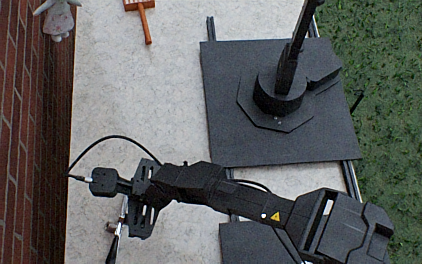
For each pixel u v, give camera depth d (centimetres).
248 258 100.0
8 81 103.4
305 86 112.3
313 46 128.8
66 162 162.1
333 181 112.9
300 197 64.4
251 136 114.1
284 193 110.5
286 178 112.3
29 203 111.2
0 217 90.2
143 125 116.3
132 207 83.8
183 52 127.8
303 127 116.4
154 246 102.3
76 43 126.6
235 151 111.8
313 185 112.0
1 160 93.8
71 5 206.9
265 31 133.5
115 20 131.4
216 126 114.7
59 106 158.7
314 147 113.9
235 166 110.0
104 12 132.5
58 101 157.8
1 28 101.8
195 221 105.7
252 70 122.4
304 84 112.6
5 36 104.2
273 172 112.8
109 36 128.6
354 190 110.2
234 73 122.6
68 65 184.5
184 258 101.6
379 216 59.8
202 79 124.1
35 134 122.9
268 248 101.3
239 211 67.4
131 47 127.3
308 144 114.2
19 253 100.0
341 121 118.0
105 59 124.8
